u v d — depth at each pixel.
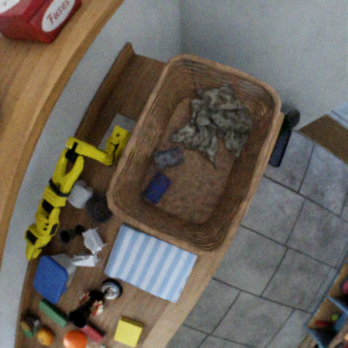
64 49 0.203
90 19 0.202
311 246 1.358
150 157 0.616
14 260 0.531
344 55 0.557
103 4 0.203
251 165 0.478
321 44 0.595
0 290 0.480
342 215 1.333
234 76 0.455
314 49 0.647
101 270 0.645
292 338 1.290
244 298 1.399
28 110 0.202
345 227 1.320
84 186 0.638
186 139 0.615
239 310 1.394
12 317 0.575
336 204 1.350
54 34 0.199
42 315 0.665
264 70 1.002
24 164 0.212
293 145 1.438
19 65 0.213
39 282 0.556
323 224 1.357
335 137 1.382
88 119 0.627
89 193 0.613
